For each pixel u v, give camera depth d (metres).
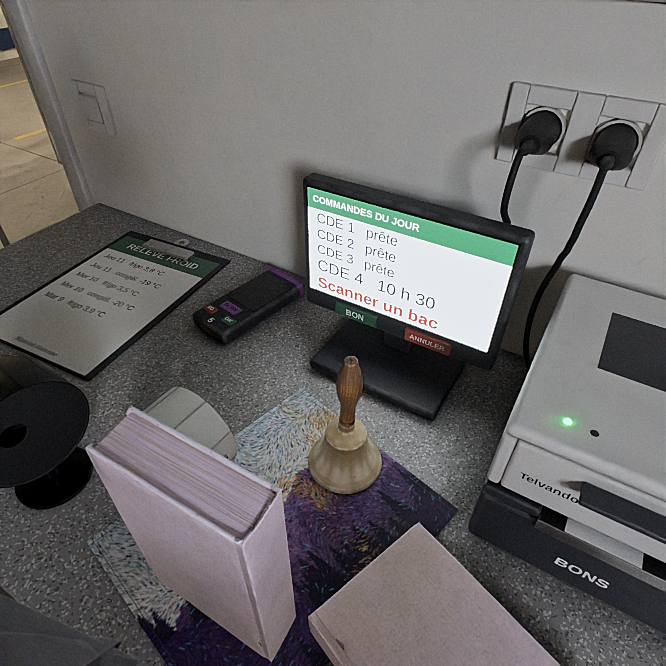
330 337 0.710
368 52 0.562
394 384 0.620
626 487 0.352
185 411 0.474
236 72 0.669
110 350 0.679
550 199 0.550
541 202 0.557
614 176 0.496
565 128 0.496
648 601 0.401
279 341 0.702
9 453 0.445
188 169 0.828
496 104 0.523
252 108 0.689
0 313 0.738
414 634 0.382
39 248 0.881
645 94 0.453
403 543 0.436
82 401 0.490
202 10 0.642
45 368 0.475
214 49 0.666
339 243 0.579
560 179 0.532
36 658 0.114
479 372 0.660
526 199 0.563
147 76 0.757
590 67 0.462
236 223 0.842
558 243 0.573
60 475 0.528
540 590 0.451
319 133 0.656
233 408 0.608
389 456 0.555
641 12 0.422
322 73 0.605
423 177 0.614
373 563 0.422
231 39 0.644
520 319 0.658
